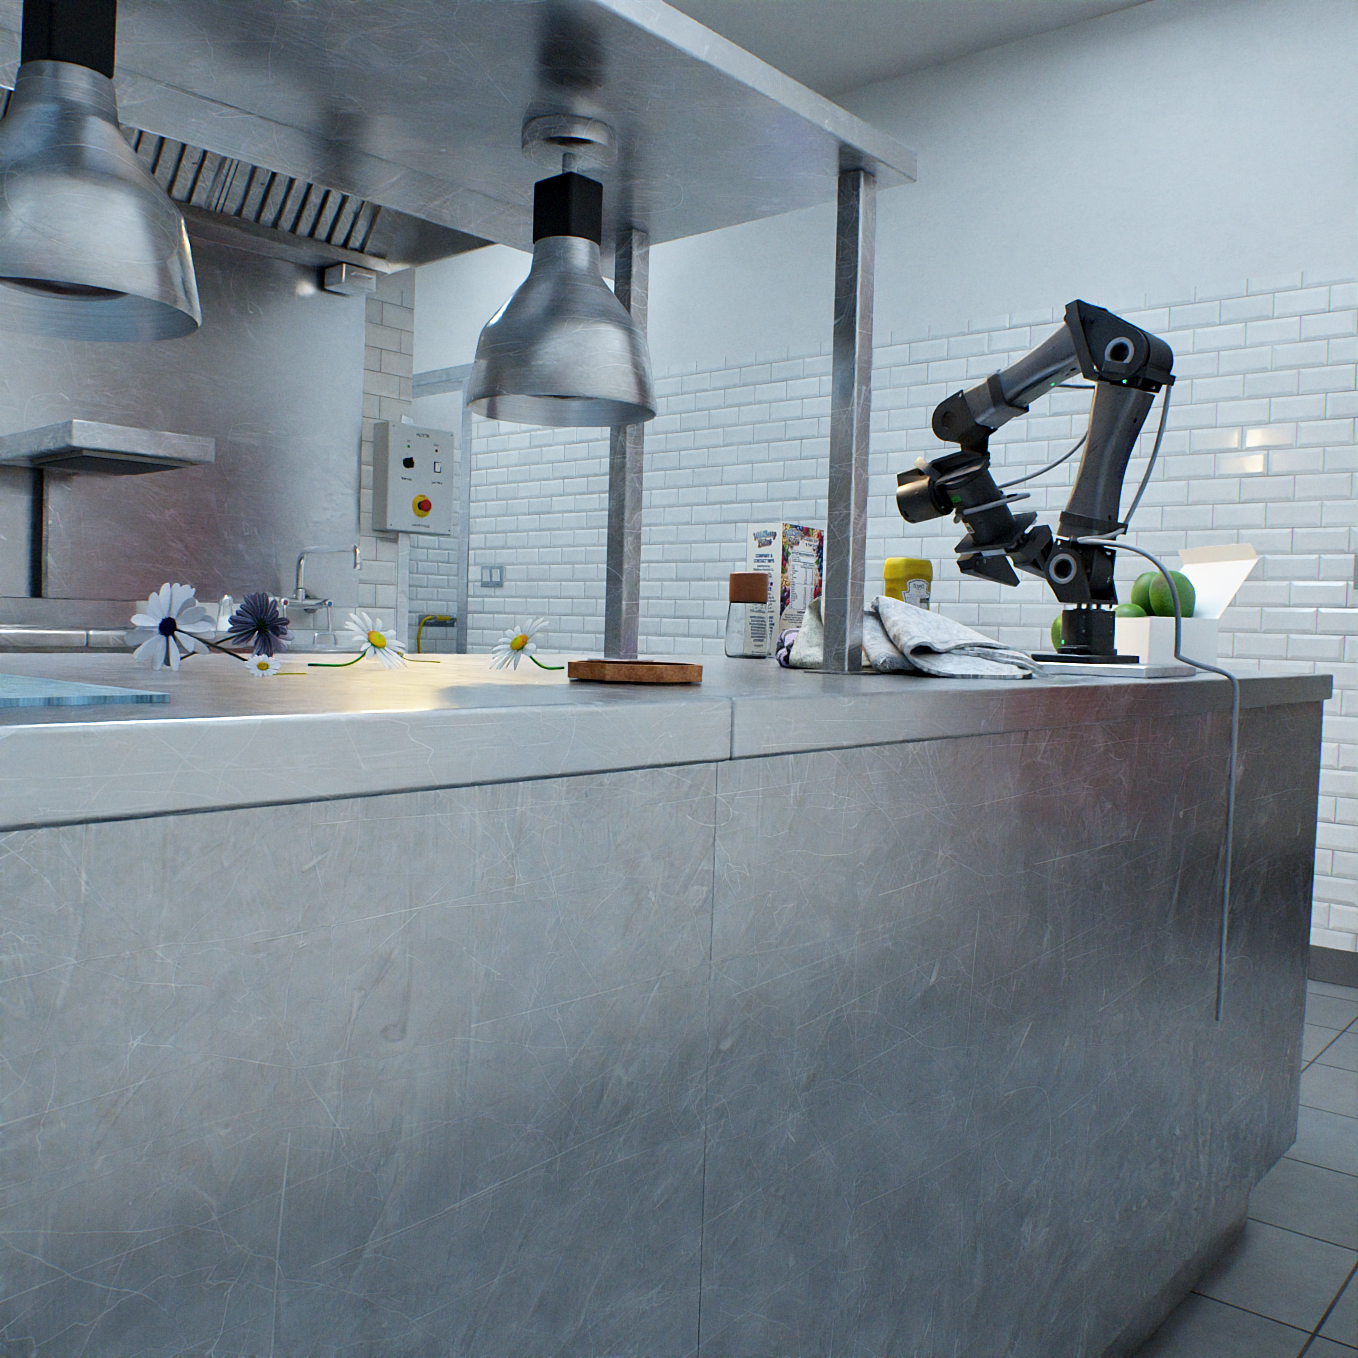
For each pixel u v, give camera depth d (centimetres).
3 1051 45.7
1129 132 372.5
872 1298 95.1
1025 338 396.6
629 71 100.2
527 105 107.5
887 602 130.5
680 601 496.4
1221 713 151.4
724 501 480.6
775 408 463.7
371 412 388.2
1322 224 336.9
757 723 78.1
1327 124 335.2
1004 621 403.2
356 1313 58.5
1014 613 400.8
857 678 112.7
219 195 331.4
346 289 370.9
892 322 429.5
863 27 391.7
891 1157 96.0
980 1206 108.4
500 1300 65.5
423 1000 60.7
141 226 76.1
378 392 389.8
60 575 311.1
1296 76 340.2
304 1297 56.3
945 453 416.6
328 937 56.4
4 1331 46.1
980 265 406.7
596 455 526.8
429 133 114.3
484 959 63.6
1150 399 147.9
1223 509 356.5
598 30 93.3
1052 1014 117.7
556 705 65.1
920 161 420.9
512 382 106.8
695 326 489.2
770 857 81.9
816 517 452.0
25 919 46.2
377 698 65.3
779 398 462.4
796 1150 86.0
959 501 163.6
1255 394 349.9
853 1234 92.4
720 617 482.7
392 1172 59.8
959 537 413.6
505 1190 65.5
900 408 427.9
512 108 108.2
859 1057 91.6
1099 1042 127.1
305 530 372.4
